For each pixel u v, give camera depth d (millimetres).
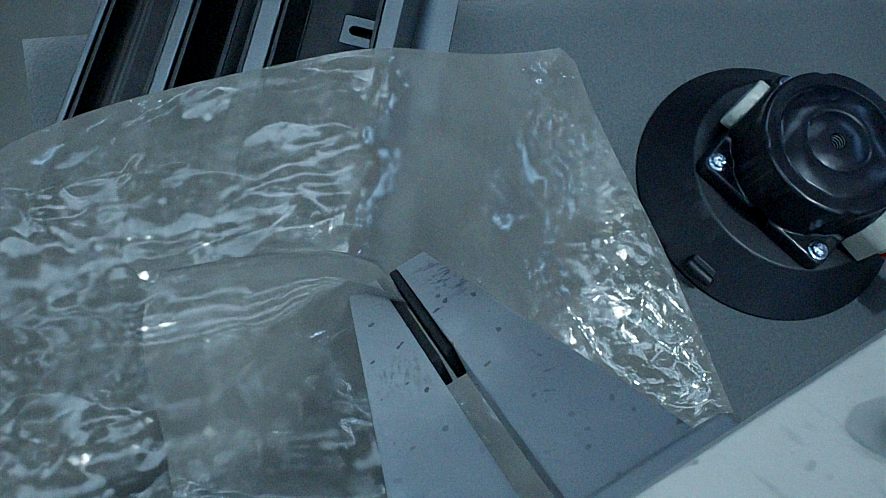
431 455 107
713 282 281
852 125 267
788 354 288
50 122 271
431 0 298
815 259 274
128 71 270
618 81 313
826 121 266
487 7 314
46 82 275
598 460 95
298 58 287
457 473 102
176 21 237
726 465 62
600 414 101
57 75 277
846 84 272
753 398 281
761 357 286
